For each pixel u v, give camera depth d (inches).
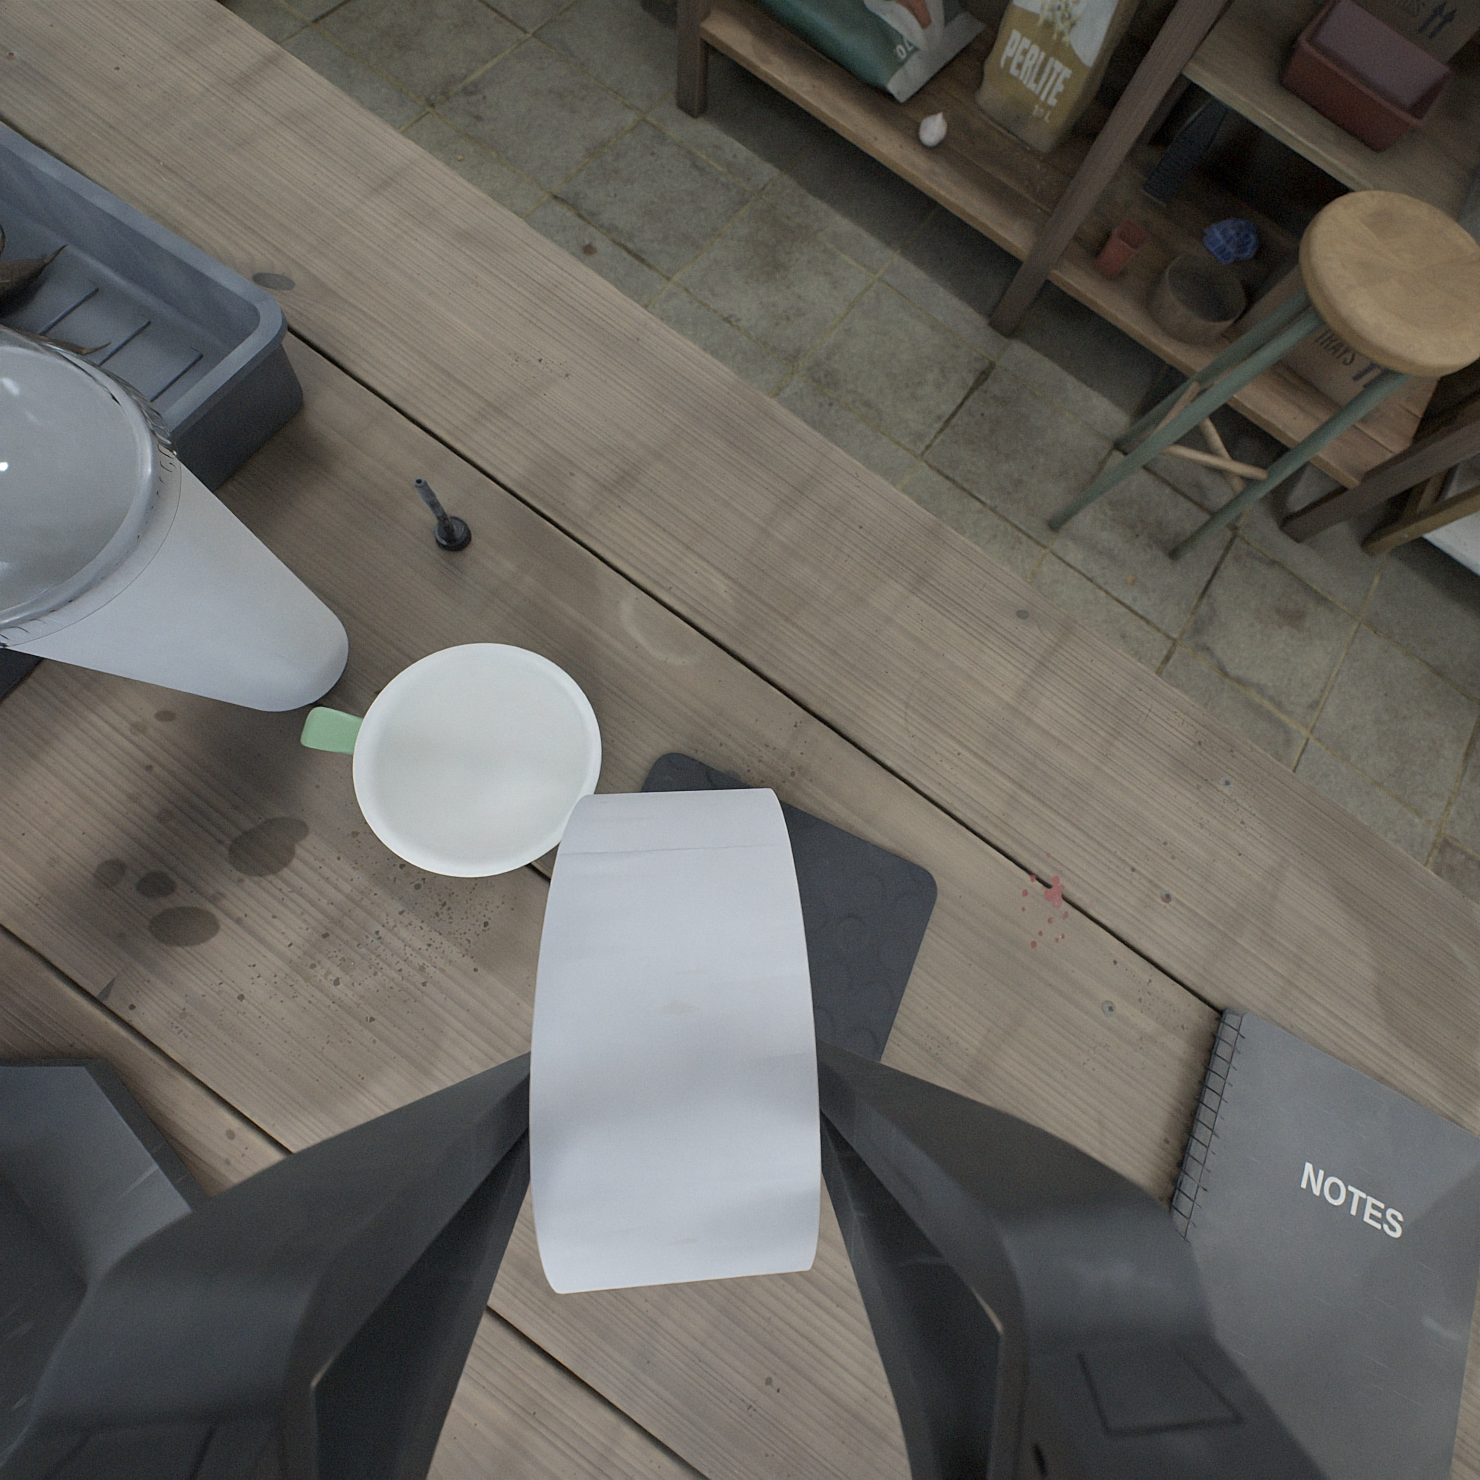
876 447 51.71
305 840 10.70
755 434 13.69
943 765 12.52
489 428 12.89
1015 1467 2.19
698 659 12.37
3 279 11.61
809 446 13.80
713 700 12.22
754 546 13.07
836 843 11.74
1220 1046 11.82
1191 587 52.63
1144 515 53.69
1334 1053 12.23
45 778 10.40
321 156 13.85
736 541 13.04
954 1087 11.18
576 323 13.73
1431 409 58.88
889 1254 3.51
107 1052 9.67
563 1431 9.35
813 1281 10.20
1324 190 51.89
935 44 50.72
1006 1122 3.16
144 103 13.57
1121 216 51.97
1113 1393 2.01
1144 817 12.83
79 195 10.74
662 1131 3.79
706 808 5.26
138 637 7.28
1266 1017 12.21
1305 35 35.84
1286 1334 10.51
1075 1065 11.55
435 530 12.02
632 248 53.02
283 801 10.79
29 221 12.40
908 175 50.40
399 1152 2.89
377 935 10.51
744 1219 3.92
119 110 13.45
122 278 12.34
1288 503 56.07
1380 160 37.42
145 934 10.08
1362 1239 11.03
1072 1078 11.49
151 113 13.53
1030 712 13.03
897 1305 3.27
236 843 10.53
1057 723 13.06
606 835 4.85
